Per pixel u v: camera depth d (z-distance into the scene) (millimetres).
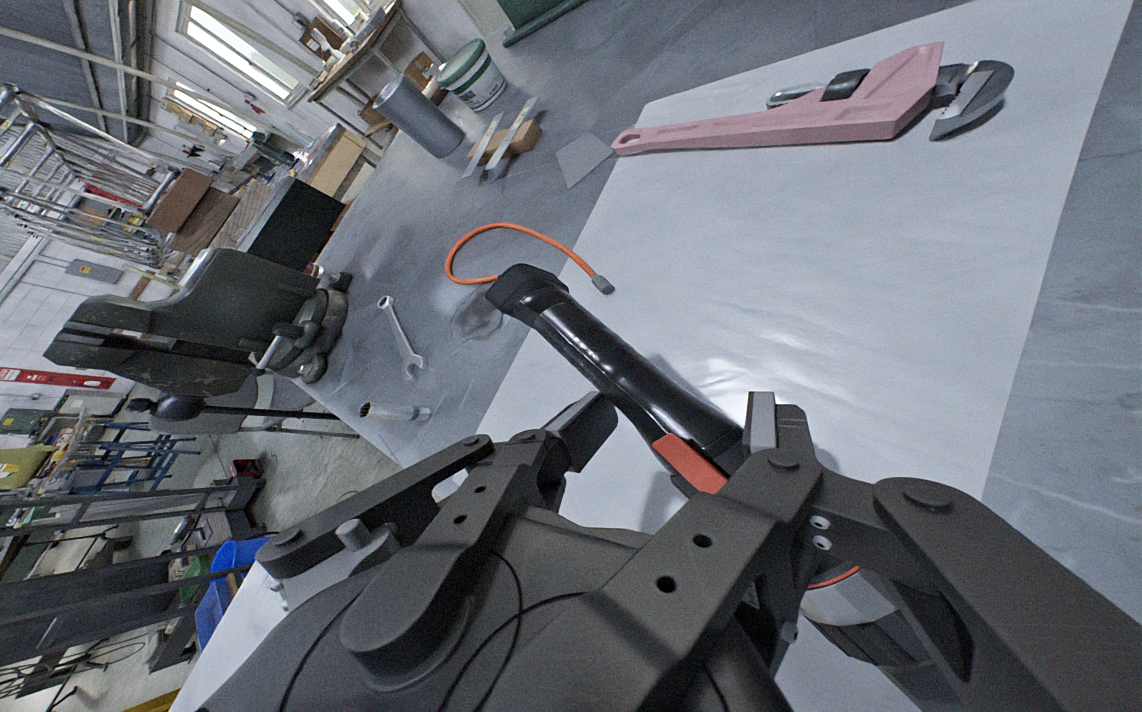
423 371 397
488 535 59
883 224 200
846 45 260
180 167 7578
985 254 170
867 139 221
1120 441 130
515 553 57
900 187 203
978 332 161
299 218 546
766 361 205
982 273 168
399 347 433
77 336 396
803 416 88
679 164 305
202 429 1442
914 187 199
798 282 213
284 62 3857
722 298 235
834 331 192
